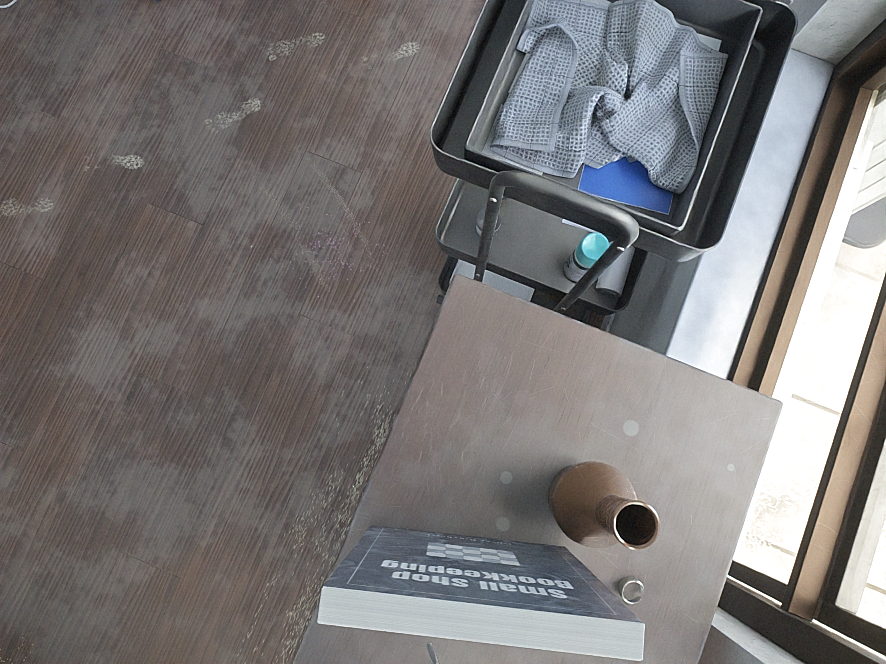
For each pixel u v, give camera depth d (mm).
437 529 558
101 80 1939
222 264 1851
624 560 552
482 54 942
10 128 1918
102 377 1806
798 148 1113
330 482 1758
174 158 1901
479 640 333
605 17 941
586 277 1041
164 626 1706
